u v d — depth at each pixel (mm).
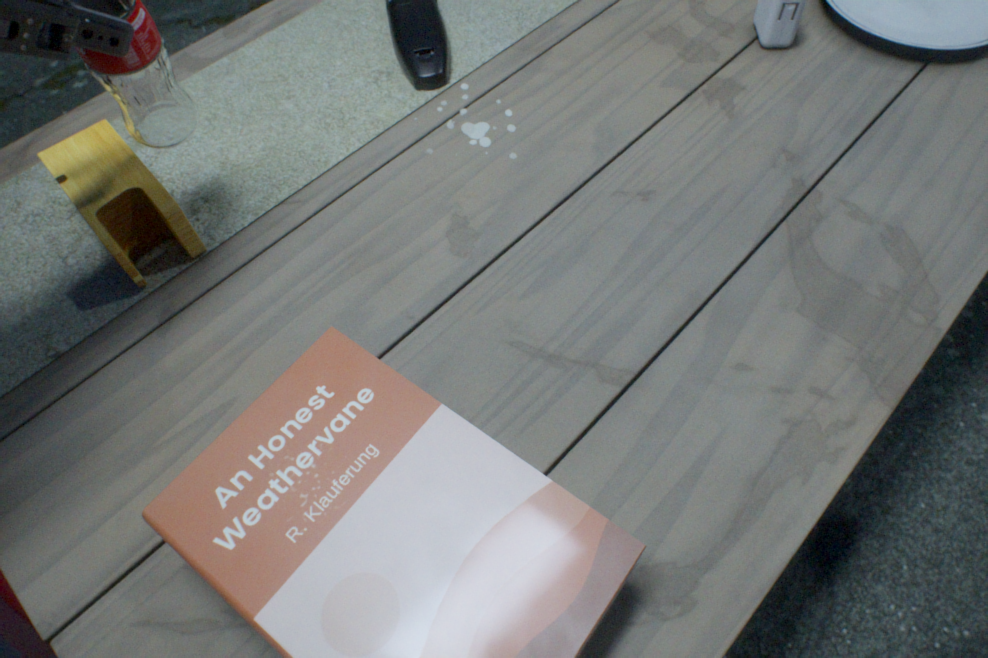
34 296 530
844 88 639
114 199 502
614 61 669
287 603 335
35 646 832
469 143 611
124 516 432
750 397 465
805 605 1080
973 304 1384
